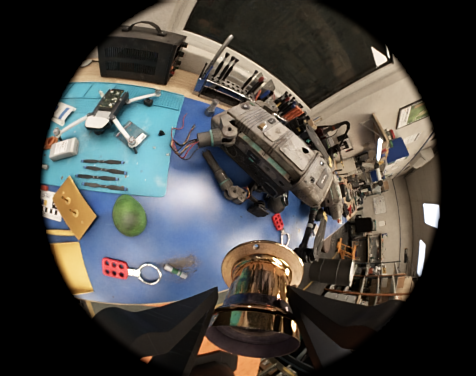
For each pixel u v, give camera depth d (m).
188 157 0.309
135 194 0.214
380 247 2.828
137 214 0.160
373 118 0.549
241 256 0.123
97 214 0.153
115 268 0.142
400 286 0.854
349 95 0.517
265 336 0.059
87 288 0.084
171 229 0.245
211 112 0.364
